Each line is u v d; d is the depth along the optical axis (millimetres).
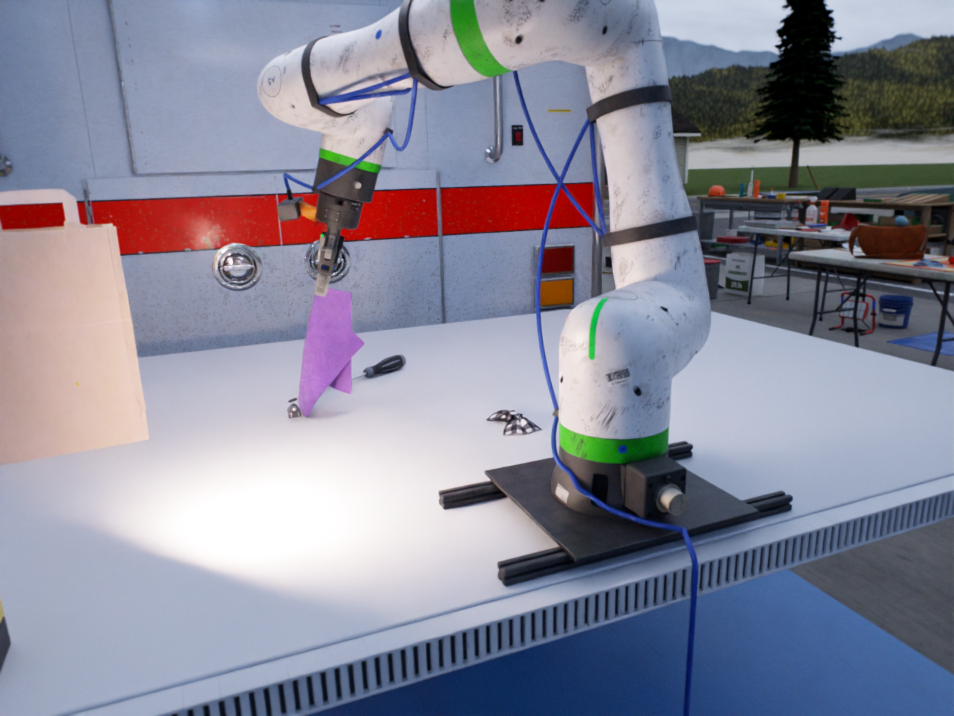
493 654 695
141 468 1064
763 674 1525
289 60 972
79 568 791
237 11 2091
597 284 2668
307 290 2359
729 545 807
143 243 2151
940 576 2256
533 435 1153
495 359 1626
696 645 1624
